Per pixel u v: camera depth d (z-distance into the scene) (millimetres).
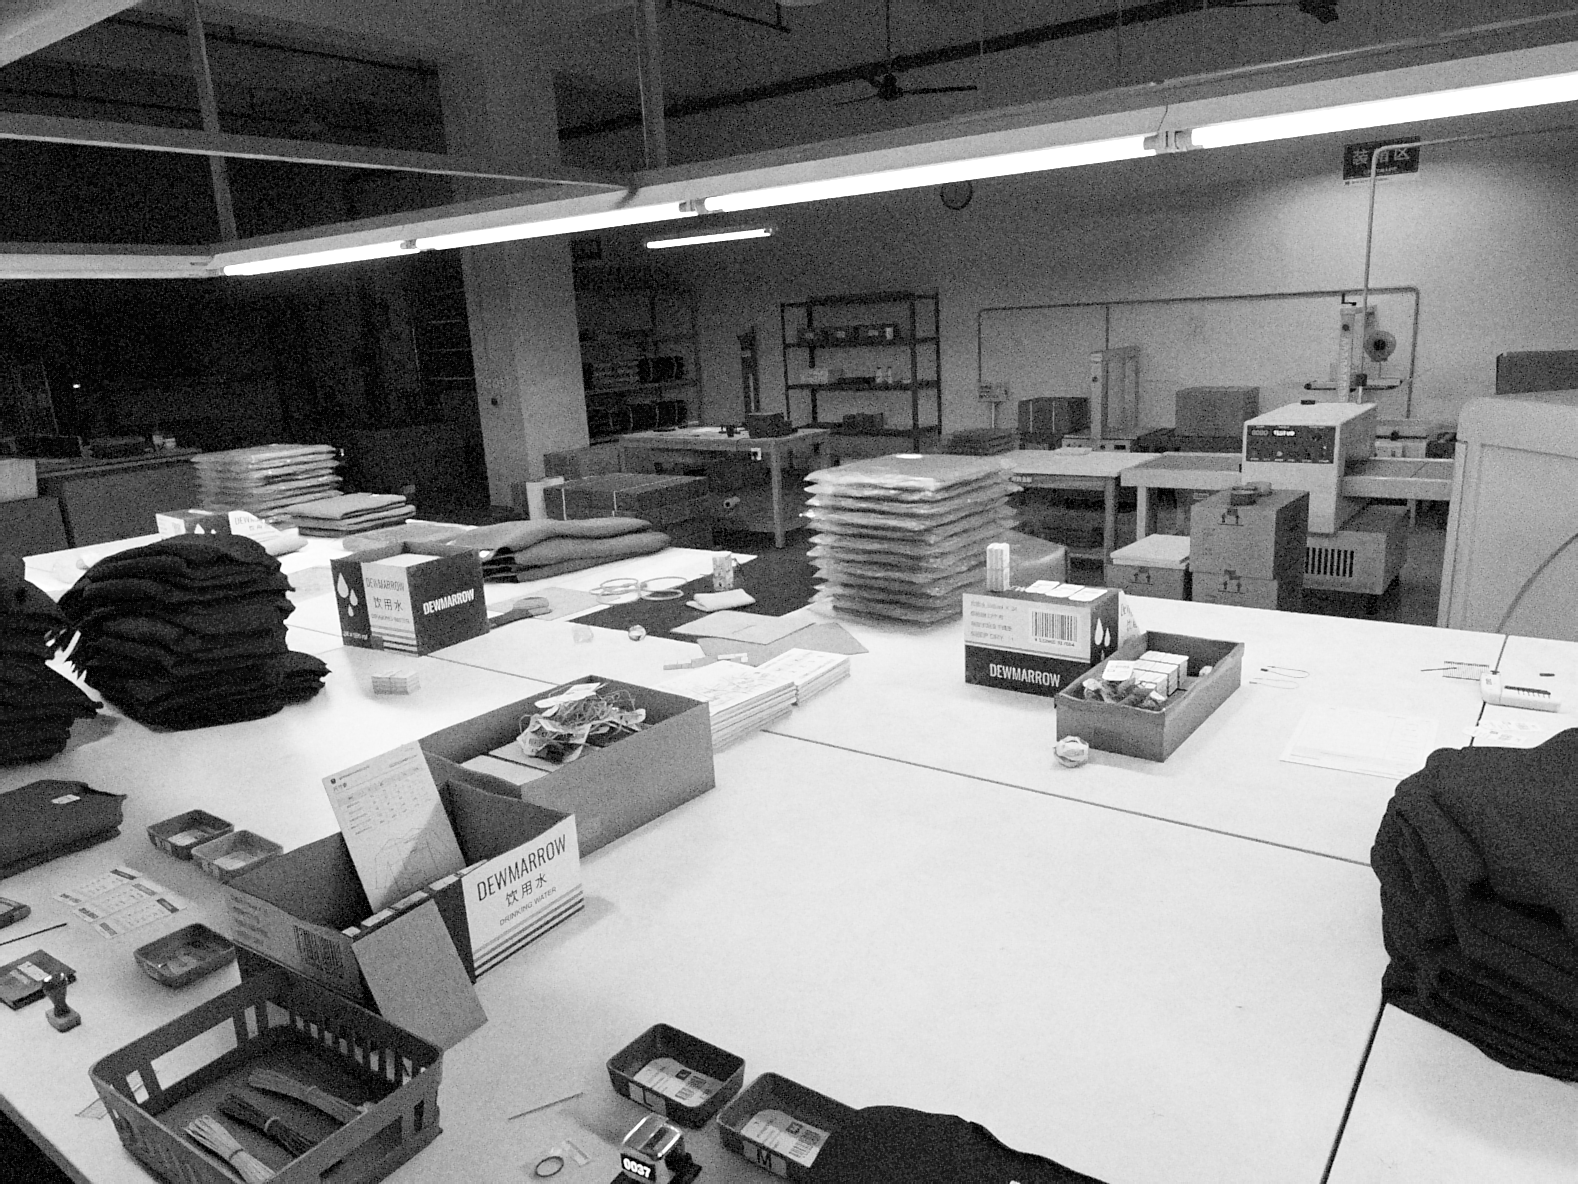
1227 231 8534
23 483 7260
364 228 3686
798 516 8185
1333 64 1941
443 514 10455
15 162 13999
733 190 2684
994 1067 1107
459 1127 1065
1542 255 7407
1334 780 1709
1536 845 1162
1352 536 5566
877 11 9834
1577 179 7207
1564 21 1742
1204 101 2058
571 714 1742
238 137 2105
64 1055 1208
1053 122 2254
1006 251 9629
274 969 1198
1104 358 8510
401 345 15029
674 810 1732
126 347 14338
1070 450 7117
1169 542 5314
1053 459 6841
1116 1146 995
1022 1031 1160
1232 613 2629
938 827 1626
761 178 2659
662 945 1358
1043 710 2071
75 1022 1257
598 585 3275
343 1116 1070
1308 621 2532
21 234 14127
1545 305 7459
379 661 2624
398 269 14228
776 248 11049
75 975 1349
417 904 1217
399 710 2270
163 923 1476
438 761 1606
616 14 10138
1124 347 8969
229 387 16438
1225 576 4819
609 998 1256
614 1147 1028
